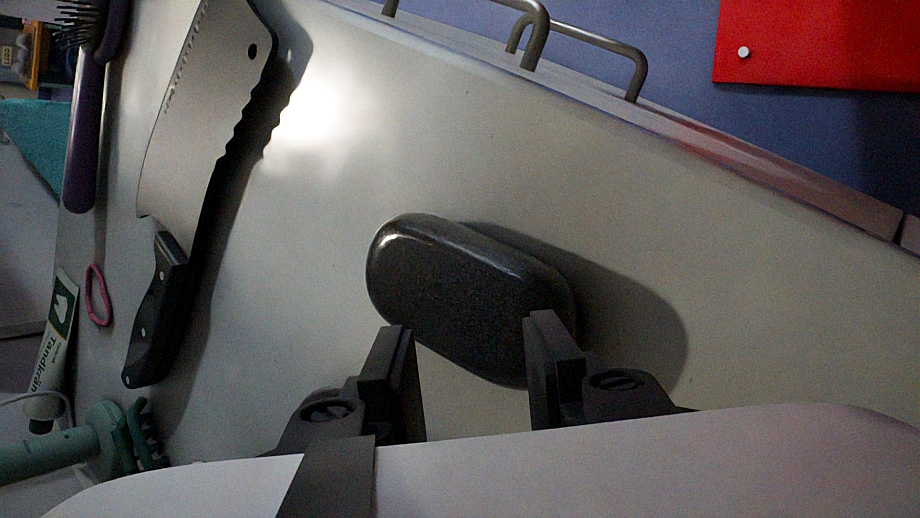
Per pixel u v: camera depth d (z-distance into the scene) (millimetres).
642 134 210
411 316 238
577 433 67
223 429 386
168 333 392
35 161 941
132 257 446
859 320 172
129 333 461
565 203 227
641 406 89
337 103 296
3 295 748
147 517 54
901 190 854
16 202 964
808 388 182
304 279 321
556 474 55
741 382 194
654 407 88
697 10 1009
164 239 375
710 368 200
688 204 200
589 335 226
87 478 549
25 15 2027
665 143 206
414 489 55
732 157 300
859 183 887
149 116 413
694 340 203
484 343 218
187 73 354
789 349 184
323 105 302
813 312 179
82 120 442
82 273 511
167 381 428
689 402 205
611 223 217
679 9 1027
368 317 295
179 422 423
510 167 240
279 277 334
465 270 221
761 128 967
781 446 56
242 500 56
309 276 319
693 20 1015
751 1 944
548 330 125
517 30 547
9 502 506
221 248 368
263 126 333
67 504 60
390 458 65
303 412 101
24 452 428
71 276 528
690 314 203
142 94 418
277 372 344
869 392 171
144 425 460
